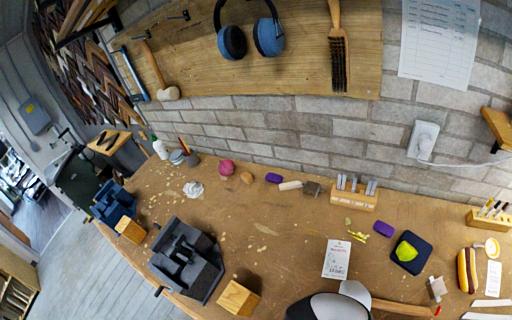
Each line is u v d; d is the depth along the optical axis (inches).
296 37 16.54
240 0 15.71
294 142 27.75
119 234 29.86
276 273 20.89
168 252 21.15
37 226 95.08
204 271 19.31
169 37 22.55
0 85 42.23
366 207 22.71
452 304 11.27
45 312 45.58
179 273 19.71
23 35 44.36
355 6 11.95
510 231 11.75
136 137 54.56
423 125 15.50
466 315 9.21
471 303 9.93
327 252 21.09
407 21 10.88
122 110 43.51
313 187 26.84
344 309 5.71
